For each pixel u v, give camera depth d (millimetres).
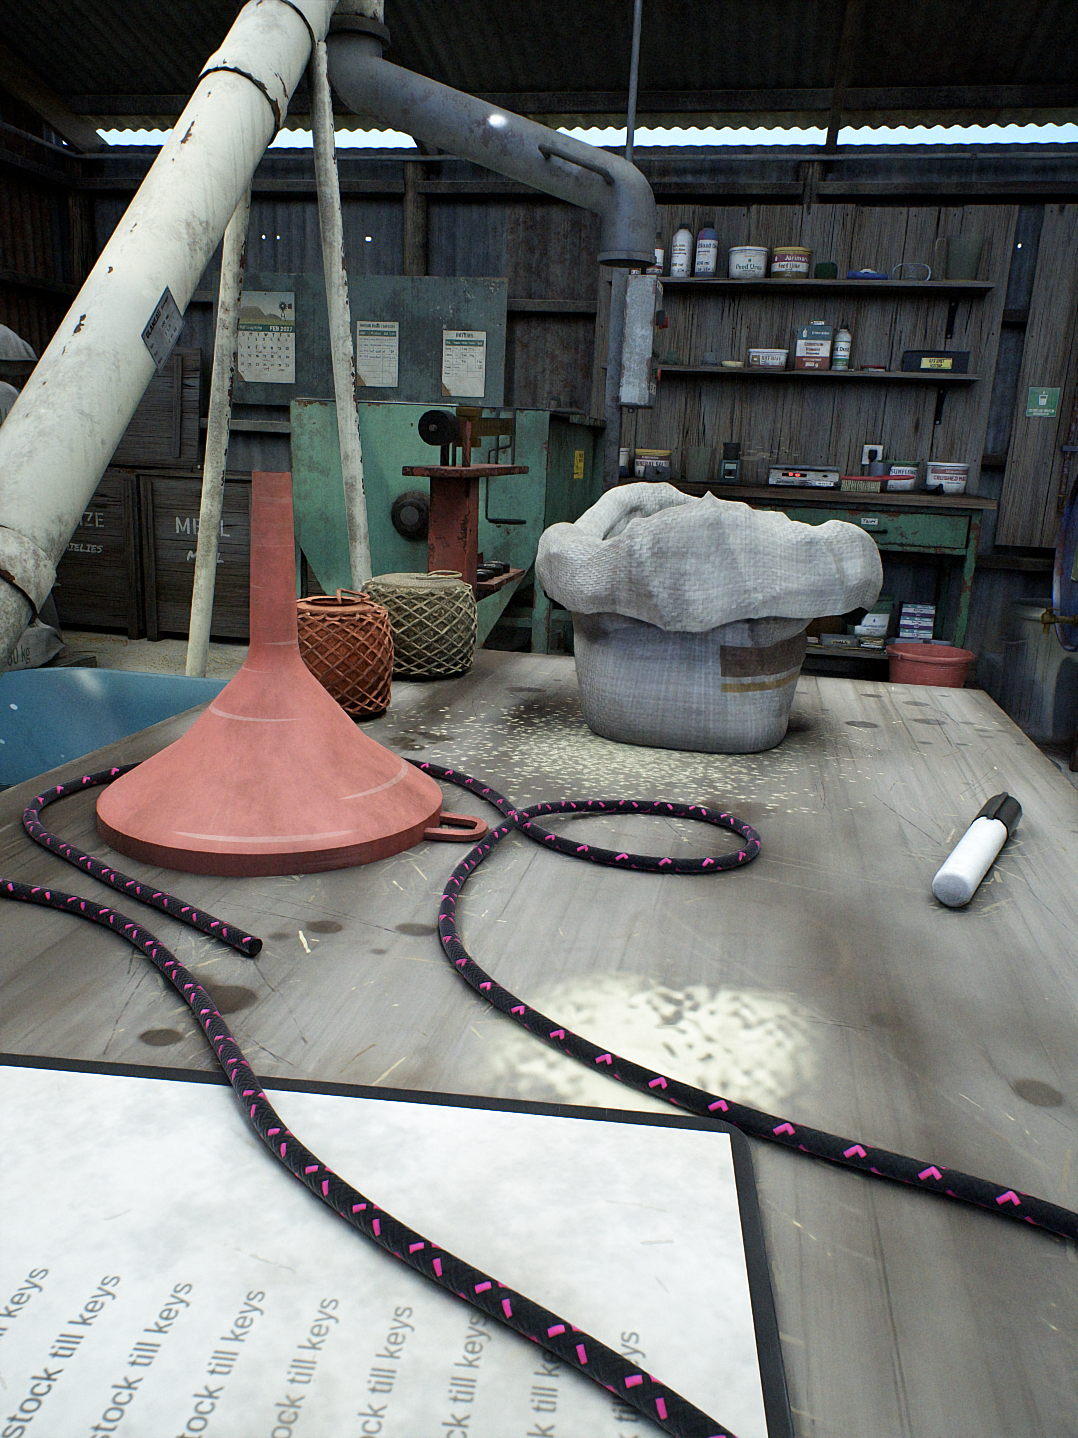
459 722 719
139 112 5183
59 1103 291
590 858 487
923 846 528
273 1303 228
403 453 2473
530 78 4775
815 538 646
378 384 5319
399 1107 295
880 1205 273
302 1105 294
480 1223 253
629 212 1855
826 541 651
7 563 1081
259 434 5673
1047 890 481
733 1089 318
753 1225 259
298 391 5409
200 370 5471
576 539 674
